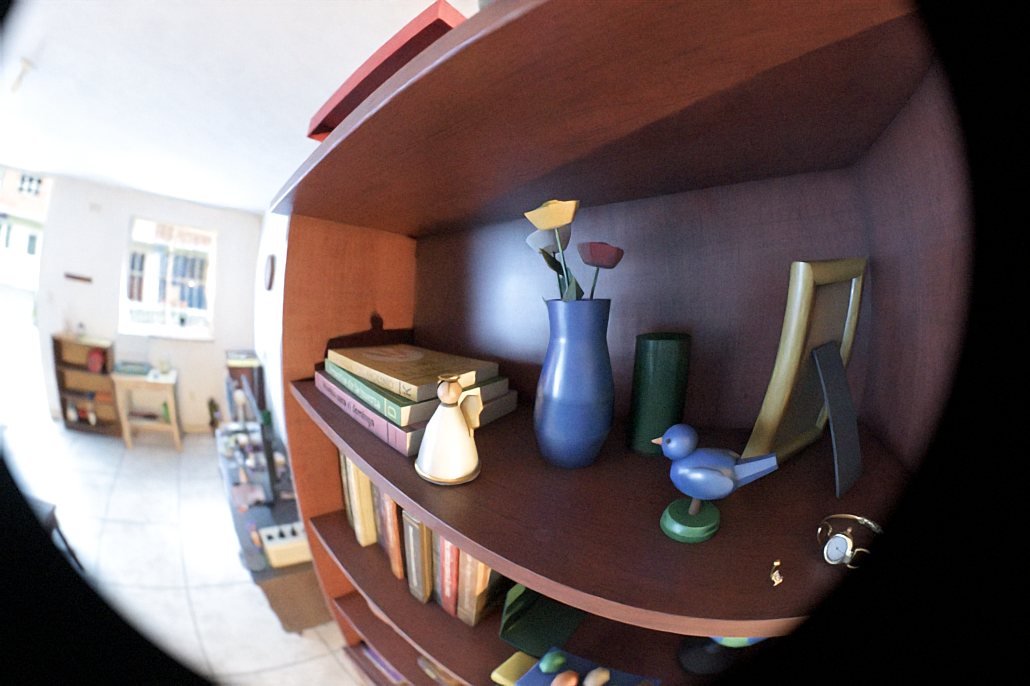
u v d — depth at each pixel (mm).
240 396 1578
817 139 127
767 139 155
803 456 100
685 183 271
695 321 267
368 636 211
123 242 1566
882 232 92
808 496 59
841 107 83
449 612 188
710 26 84
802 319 110
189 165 1358
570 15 101
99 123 676
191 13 429
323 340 462
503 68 142
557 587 83
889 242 81
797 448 109
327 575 321
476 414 219
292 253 442
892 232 76
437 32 291
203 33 514
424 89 161
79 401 867
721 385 228
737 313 233
